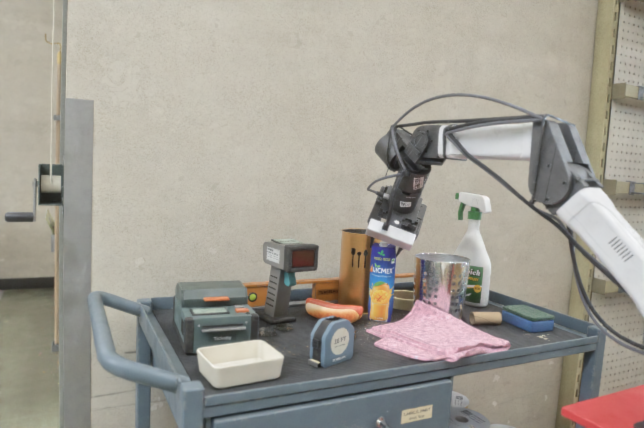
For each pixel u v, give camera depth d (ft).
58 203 3.842
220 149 3.777
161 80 3.541
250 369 2.423
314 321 3.492
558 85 5.253
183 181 3.683
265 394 2.331
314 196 4.157
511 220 5.158
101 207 3.459
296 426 2.406
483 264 4.026
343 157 4.235
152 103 3.531
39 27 13.870
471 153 2.835
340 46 4.114
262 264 4.021
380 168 4.405
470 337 3.157
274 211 4.018
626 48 5.366
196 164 3.711
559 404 5.770
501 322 3.704
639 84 5.510
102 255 3.494
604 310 5.655
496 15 4.791
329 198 4.219
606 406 2.263
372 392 2.613
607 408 2.243
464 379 5.112
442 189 4.726
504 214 5.106
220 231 3.844
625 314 5.841
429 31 4.476
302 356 2.846
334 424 2.499
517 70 4.980
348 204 4.304
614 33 5.272
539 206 5.316
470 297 4.076
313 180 4.137
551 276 5.516
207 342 2.779
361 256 3.685
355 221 4.352
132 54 3.439
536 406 5.646
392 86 4.370
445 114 4.649
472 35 4.690
